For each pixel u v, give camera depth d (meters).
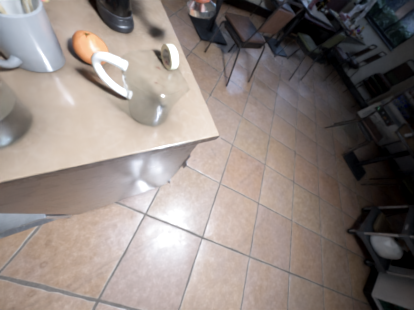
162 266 0.930
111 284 0.807
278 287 1.209
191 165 1.258
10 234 0.668
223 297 1.015
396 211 2.668
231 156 1.479
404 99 3.058
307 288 1.322
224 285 1.044
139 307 0.822
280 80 2.516
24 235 0.736
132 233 0.924
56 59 0.262
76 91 0.278
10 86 0.238
